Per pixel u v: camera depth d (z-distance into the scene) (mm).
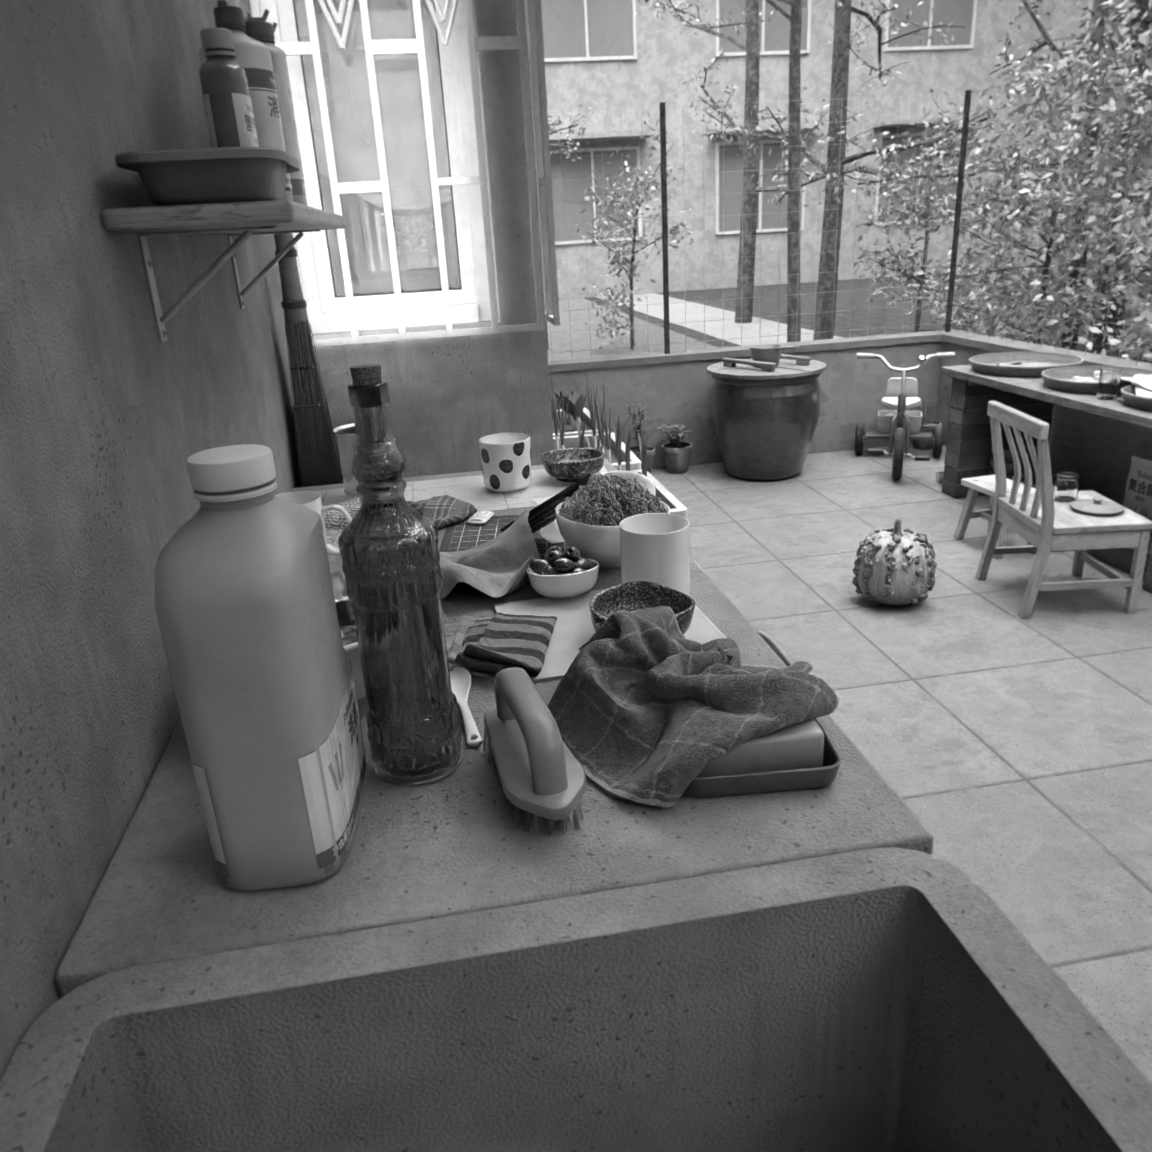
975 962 542
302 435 1707
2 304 610
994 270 6714
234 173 845
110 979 565
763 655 934
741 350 4684
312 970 563
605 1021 604
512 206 1933
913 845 652
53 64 749
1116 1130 439
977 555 3382
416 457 2082
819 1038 643
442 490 1603
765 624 2912
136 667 786
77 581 683
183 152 811
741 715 713
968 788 2038
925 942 602
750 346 4427
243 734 586
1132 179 5436
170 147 1094
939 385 4938
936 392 4960
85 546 705
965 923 570
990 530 3103
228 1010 551
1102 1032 491
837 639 2781
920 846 653
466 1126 616
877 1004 641
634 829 677
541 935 581
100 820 676
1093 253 5811
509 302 1999
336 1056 577
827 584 3197
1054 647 2653
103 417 774
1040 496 2795
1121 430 3663
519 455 1540
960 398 3917
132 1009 542
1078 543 2760
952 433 4007
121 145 905
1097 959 1561
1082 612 2867
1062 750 2155
